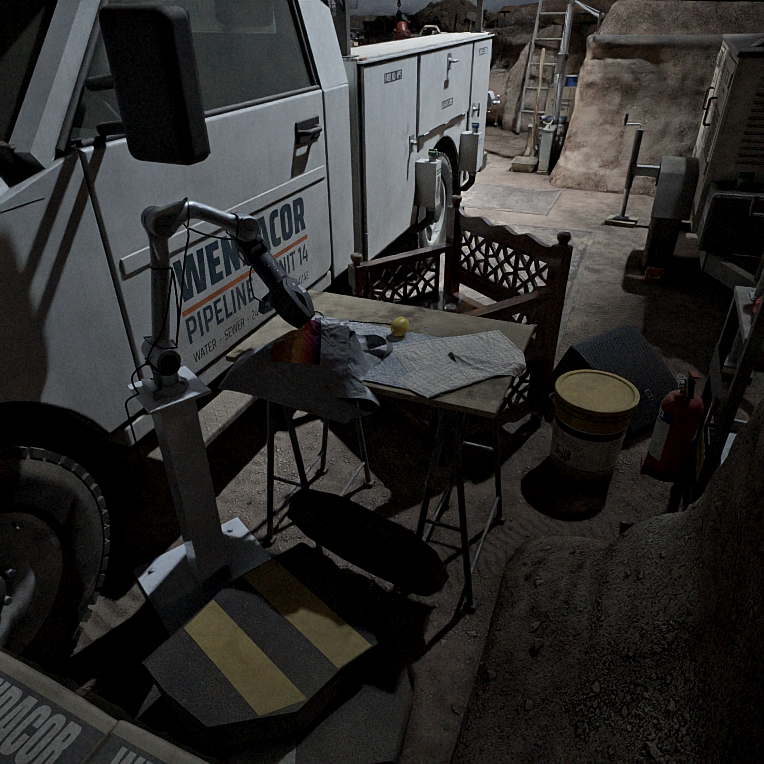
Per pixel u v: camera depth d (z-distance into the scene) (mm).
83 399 1677
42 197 1447
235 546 2198
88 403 1696
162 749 1039
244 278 2266
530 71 8768
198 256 1998
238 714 1388
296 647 1528
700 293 4069
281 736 1444
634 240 4979
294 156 2426
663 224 4043
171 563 2136
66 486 1675
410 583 1779
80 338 1627
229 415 2220
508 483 2488
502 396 1578
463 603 1996
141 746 1044
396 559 1640
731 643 959
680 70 5840
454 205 2859
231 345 2276
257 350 1759
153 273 1518
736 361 3193
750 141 3299
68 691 1135
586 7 6217
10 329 1436
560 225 5337
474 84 4446
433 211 3823
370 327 1912
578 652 1461
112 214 1640
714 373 2149
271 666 1485
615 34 6003
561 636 1565
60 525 1698
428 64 3509
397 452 2667
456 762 1540
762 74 3117
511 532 2259
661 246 4105
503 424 2676
